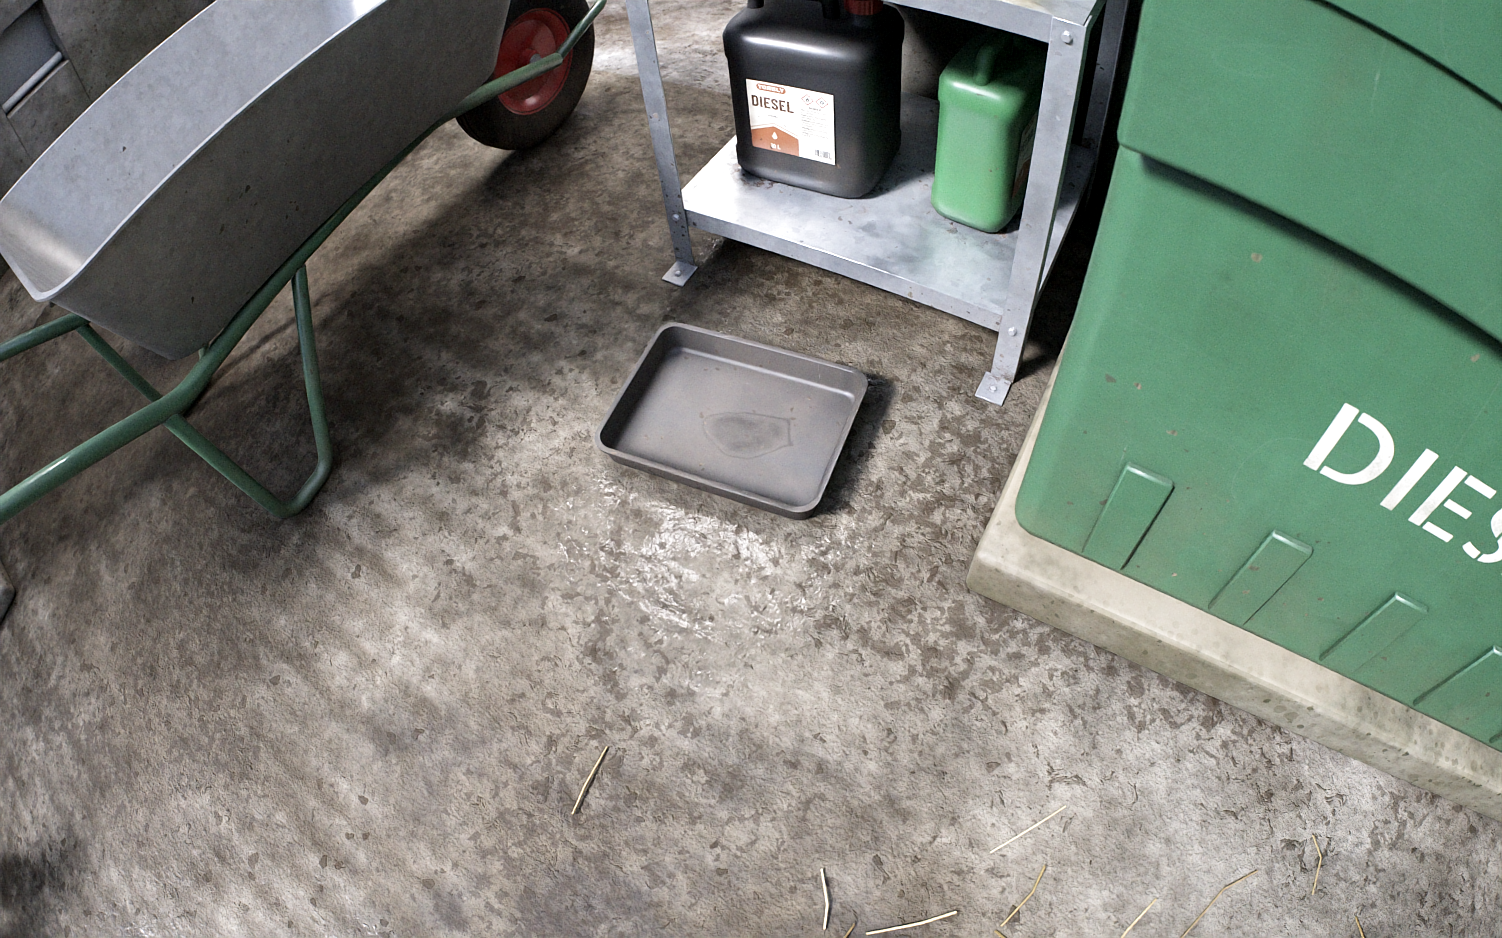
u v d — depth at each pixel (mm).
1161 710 871
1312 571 664
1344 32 290
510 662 967
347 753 910
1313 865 736
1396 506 540
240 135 700
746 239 1181
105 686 963
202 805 867
